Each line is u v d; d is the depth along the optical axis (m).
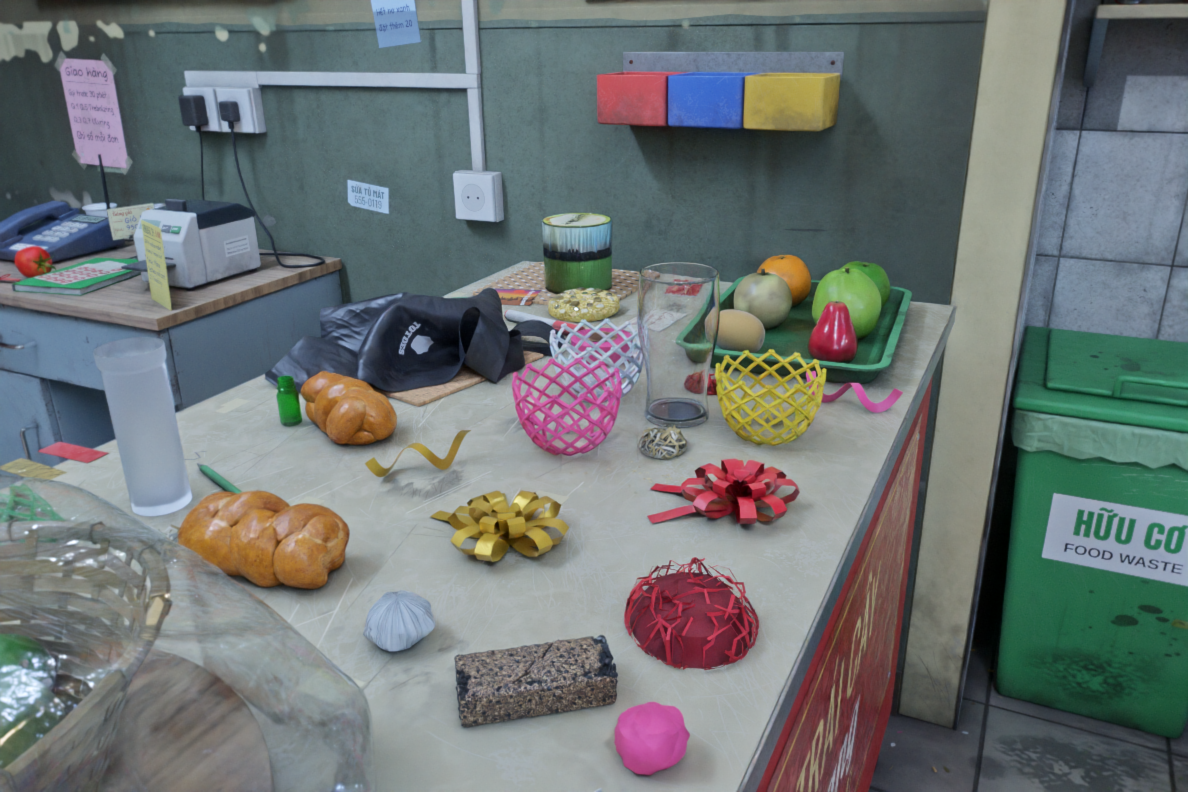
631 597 0.633
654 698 0.569
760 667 0.595
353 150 1.829
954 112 1.341
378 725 0.550
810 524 0.762
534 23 1.574
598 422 0.858
